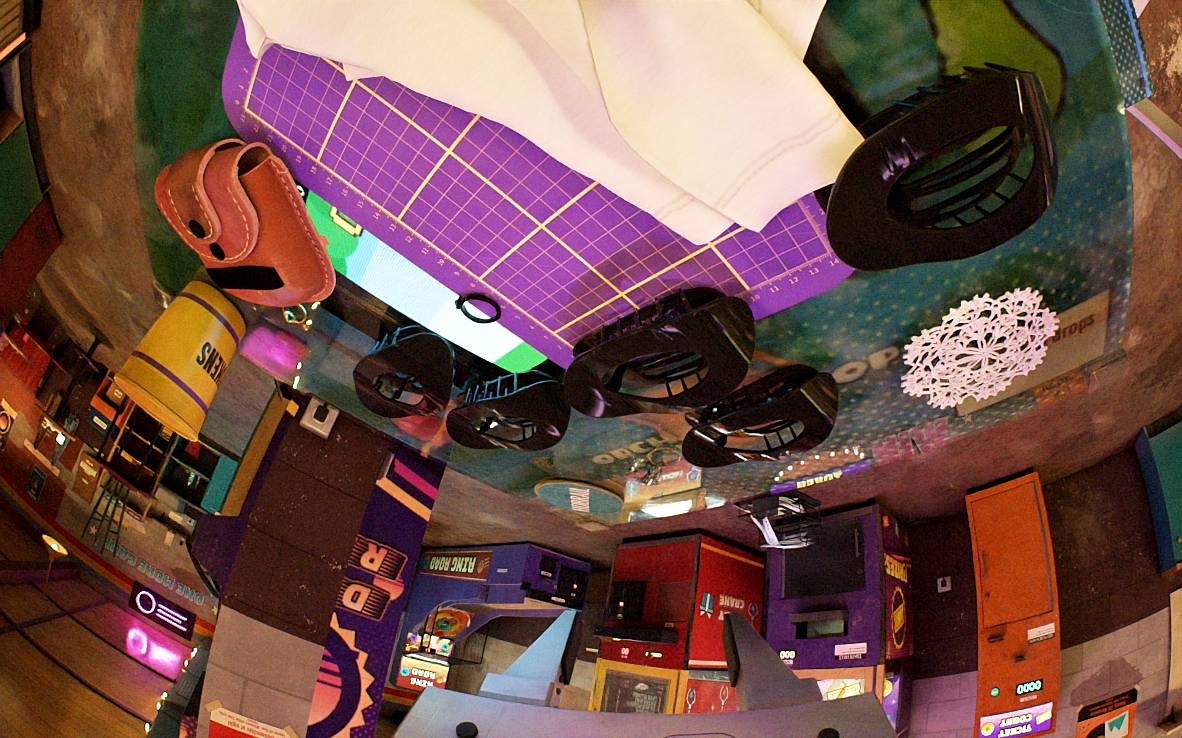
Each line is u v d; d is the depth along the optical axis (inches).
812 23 3.73
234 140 5.57
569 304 8.50
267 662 28.56
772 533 78.47
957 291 6.73
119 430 126.68
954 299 6.90
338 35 3.80
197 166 4.96
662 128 4.97
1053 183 3.39
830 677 64.51
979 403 9.27
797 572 83.78
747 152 5.15
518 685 4.59
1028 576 51.84
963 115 3.22
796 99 4.18
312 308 11.52
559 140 5.24
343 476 42.58
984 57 3.38
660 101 4.76
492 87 4.64
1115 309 5.44
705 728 3.57
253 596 30.70
